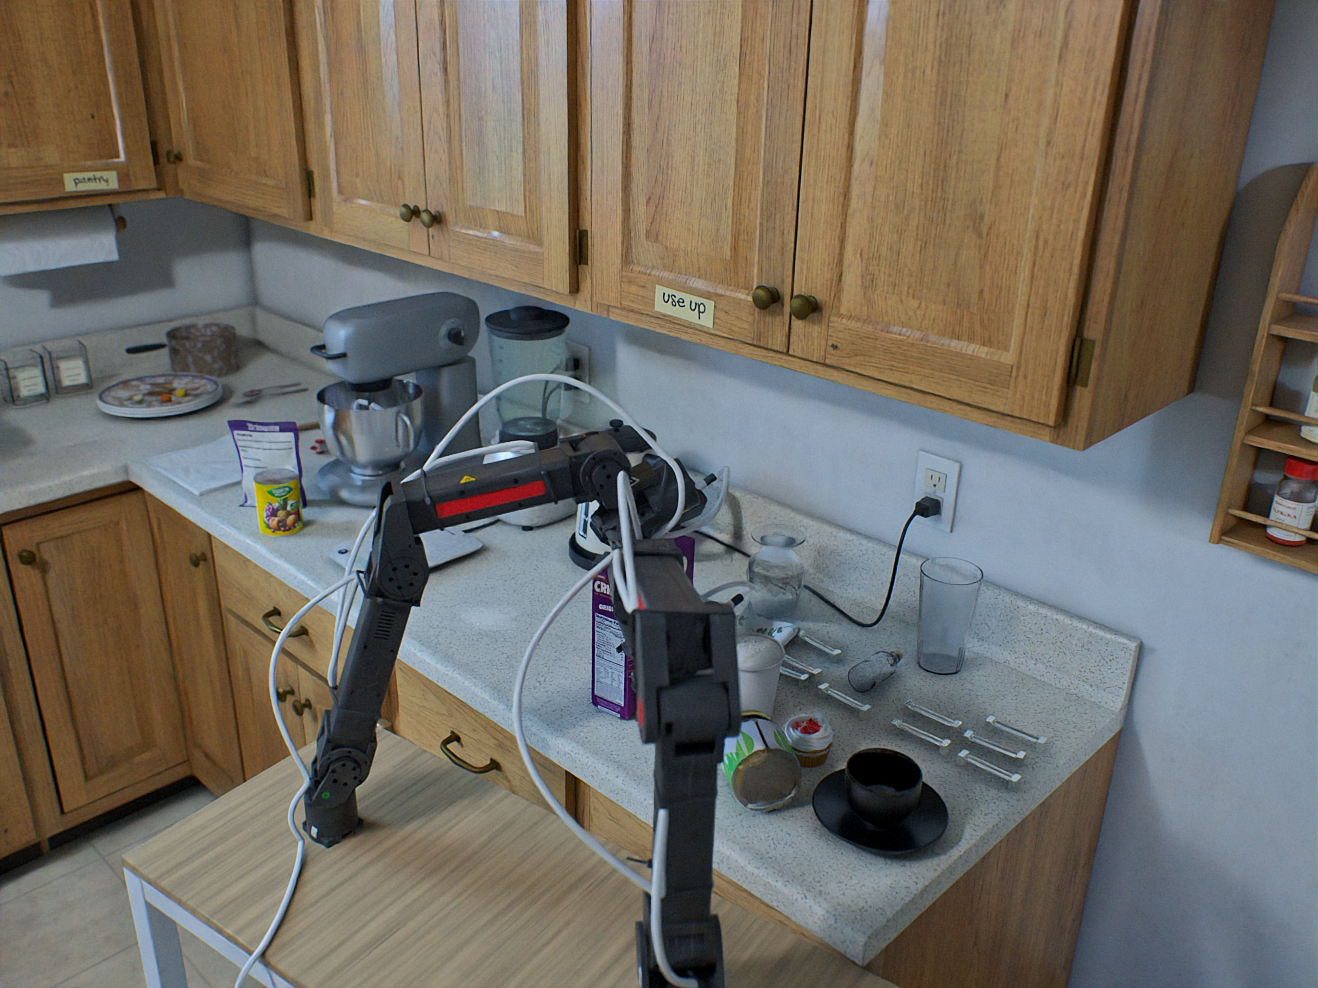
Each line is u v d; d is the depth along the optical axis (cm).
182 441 249.0
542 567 198.2
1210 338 142.5
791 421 193.4
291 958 123.8
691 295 156.7
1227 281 139.4
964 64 120.9
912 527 181.8
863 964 123.0
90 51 238.8
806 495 195.4
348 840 141.0
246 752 240.7
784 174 140.6
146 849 138.8
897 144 128.9
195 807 279.1
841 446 187.4
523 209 176.6
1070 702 163.4
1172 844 164.8
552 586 192.0
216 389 270.1
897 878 130.1
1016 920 156.1
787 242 143.0
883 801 132.7
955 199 125.7
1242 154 133.8
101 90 242.7
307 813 139.7
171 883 133.7
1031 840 150.9
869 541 186.6
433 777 152.6
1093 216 116.8
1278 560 135.8
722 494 142.6
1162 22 109.2
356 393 230.5
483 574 195.4
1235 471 136.6
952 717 159.4
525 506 130.9
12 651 236.2
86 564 241.8
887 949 126.8
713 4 141.4
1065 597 166.2
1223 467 145.6
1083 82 112.7
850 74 130.7
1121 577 159.3
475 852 139.5
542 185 172.0
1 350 272.3
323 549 202.8
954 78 122.1
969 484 172.4
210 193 246.7
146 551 250.3
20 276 271.7
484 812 146.3
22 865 259.6
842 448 187.4
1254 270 136.9
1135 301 123.9
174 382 277.1
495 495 129.5
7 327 272.9
